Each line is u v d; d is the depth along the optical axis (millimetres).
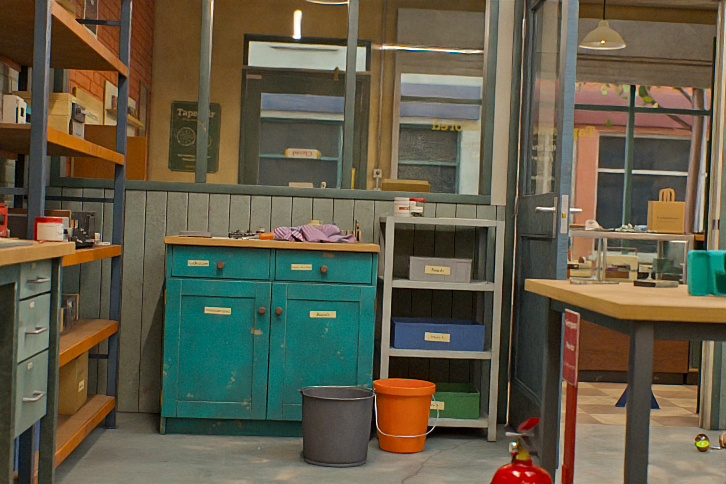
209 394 4654
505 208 5242
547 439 2996
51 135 3315
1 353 2607
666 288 2861
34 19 3210
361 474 4075
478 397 4831
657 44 9250
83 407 4449
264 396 4663
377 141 9303
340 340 4685
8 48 4209
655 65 9350
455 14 9141
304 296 4667
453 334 4832
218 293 4644
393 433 4471
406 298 5218
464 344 4837
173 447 4413
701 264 2575
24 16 3493
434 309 5228
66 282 5120
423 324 4817
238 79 9223
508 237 5231
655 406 5898
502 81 5229
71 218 3809
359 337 4683
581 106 9508
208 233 4912
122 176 4736
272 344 4661
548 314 2992
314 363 4680
